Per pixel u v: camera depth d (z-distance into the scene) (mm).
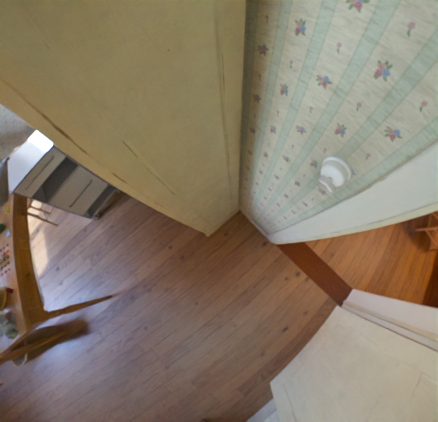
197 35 189
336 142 266
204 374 724
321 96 233
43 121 106
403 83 126
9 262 374
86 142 168
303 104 273
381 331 519
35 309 363
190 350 821
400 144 170
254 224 1305
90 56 112
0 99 61
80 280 944
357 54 148
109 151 208
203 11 164
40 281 832
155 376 666
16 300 307
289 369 725
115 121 192
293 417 382
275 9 179
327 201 392
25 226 569
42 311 385
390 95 147
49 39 71
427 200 156
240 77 316
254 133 470
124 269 1072
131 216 1300
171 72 208
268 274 1154
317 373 565
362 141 221
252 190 823
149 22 133
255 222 1258
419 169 151
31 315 327
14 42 51
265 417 509
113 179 247
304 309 1012
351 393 346
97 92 145
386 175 206
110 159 218
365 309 771
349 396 339
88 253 1078
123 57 142
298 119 306
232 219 1362
